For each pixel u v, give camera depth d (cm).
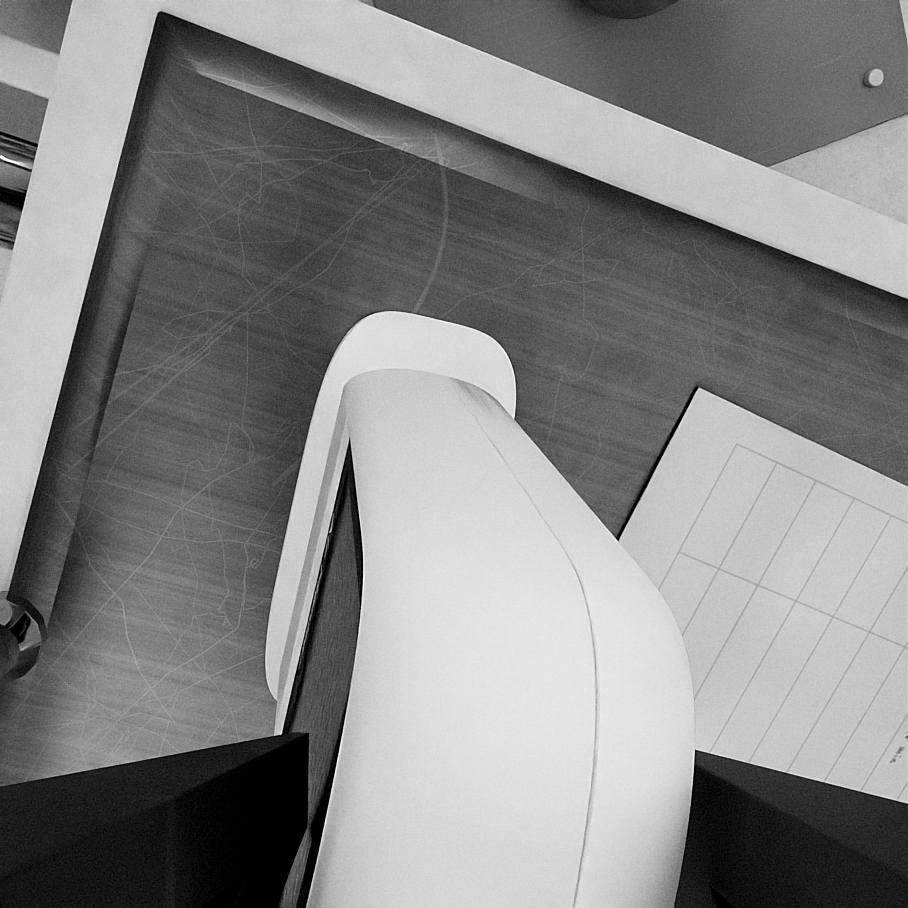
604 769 6.9
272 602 17.9
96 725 18.4
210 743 18.9
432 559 8.0
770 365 18.5
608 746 7.0
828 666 20.4
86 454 16.9
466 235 16.9
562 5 95.8
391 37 14.7
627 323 17.8
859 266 16.8
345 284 16.9
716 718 20.4
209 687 18.5
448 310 17.2
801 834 6.3
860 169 106.1
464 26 95.0
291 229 16.5
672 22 97.8
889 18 100.9
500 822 6.7
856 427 19.1
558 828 6.8
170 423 17.1
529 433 18.1
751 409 18.6
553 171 16.4
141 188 15.8
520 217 17.0
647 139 15.7
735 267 17.8
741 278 17.9
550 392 17.9
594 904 6.8
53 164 14.5
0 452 15.5
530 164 16.4
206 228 16.3
